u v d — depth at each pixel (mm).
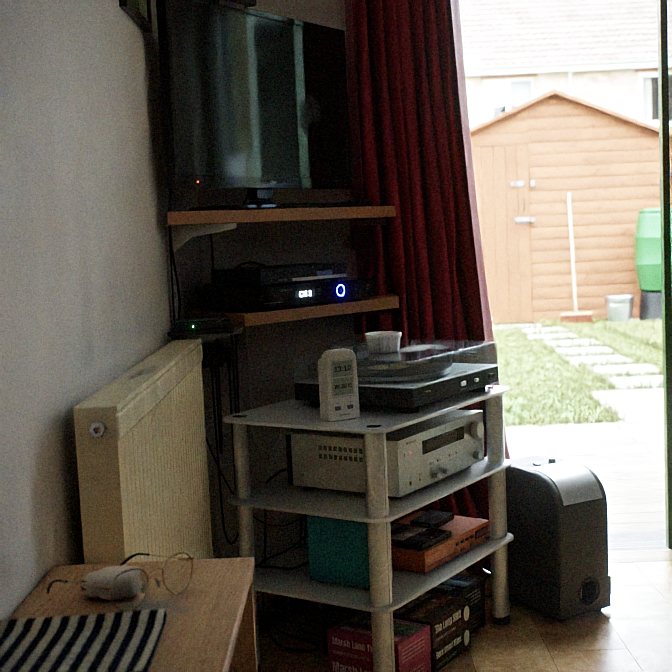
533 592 2954
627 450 4952
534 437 5343
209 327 2521
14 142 1433
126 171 2186
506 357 8325
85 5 1885
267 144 2769
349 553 2508
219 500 3374
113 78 2097
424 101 3076
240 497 2581
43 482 1498
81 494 1590
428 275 3162
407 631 2531
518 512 2980
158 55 2653
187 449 2245
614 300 10708
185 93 2505
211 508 3276
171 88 2460
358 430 2347
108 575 1340
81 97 1824
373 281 3158
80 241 1773
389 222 3133
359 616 2642
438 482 2664
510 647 2733
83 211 1803
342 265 2944
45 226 1566
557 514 2845
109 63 2066
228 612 1284
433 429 2608
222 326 2525
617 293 11157
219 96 2607
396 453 2474
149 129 2478
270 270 2772
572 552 2872
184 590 1371
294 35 2860
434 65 3072
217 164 2605
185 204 3007
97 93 1949
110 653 1163
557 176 11045
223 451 3359
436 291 3180
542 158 11028
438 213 3124
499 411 2832
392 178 3107
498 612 2876
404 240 3160
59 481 1580
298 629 2906
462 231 3157
